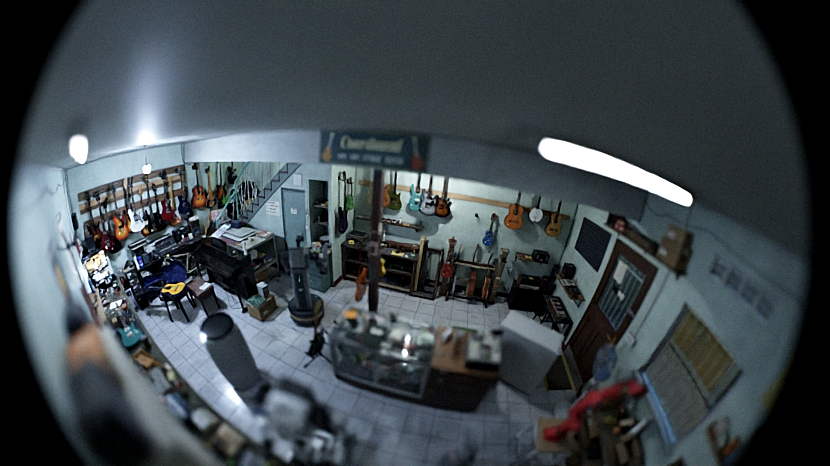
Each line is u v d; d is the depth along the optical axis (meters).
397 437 1.780
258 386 1.011
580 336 2.645
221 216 4.160
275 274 4.319
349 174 4.141
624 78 0.178
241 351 1.798
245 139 2.678
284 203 3.942
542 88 0.347
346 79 0.474
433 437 1.803
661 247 1.283
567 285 3.124
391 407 2.144
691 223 1.030
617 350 1.740
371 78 0.465
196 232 3.718
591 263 2.825
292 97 0.651
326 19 0.191
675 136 0.243
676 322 1.025
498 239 4.155
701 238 0.889
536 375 2.196
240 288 3.345
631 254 1.946
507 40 0.210
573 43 0.163
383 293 4.306
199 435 0.732
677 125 0.199
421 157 2.261
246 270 3.113
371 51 0.304
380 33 0.238
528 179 2.083
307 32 0.219
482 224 4.139
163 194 2.847
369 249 2.780
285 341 2.795
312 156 2.525
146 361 0.977
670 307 1.145
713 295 0.651
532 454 1.213
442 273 4.172
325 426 0.928
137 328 1.218
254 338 2.673
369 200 4.346
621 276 2.085
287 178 3.759
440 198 4.037
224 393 1.696
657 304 1.338
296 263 2.877
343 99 0.728
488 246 4.243
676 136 0.240
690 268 0.987
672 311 1.104
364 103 0.804
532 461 1.387
